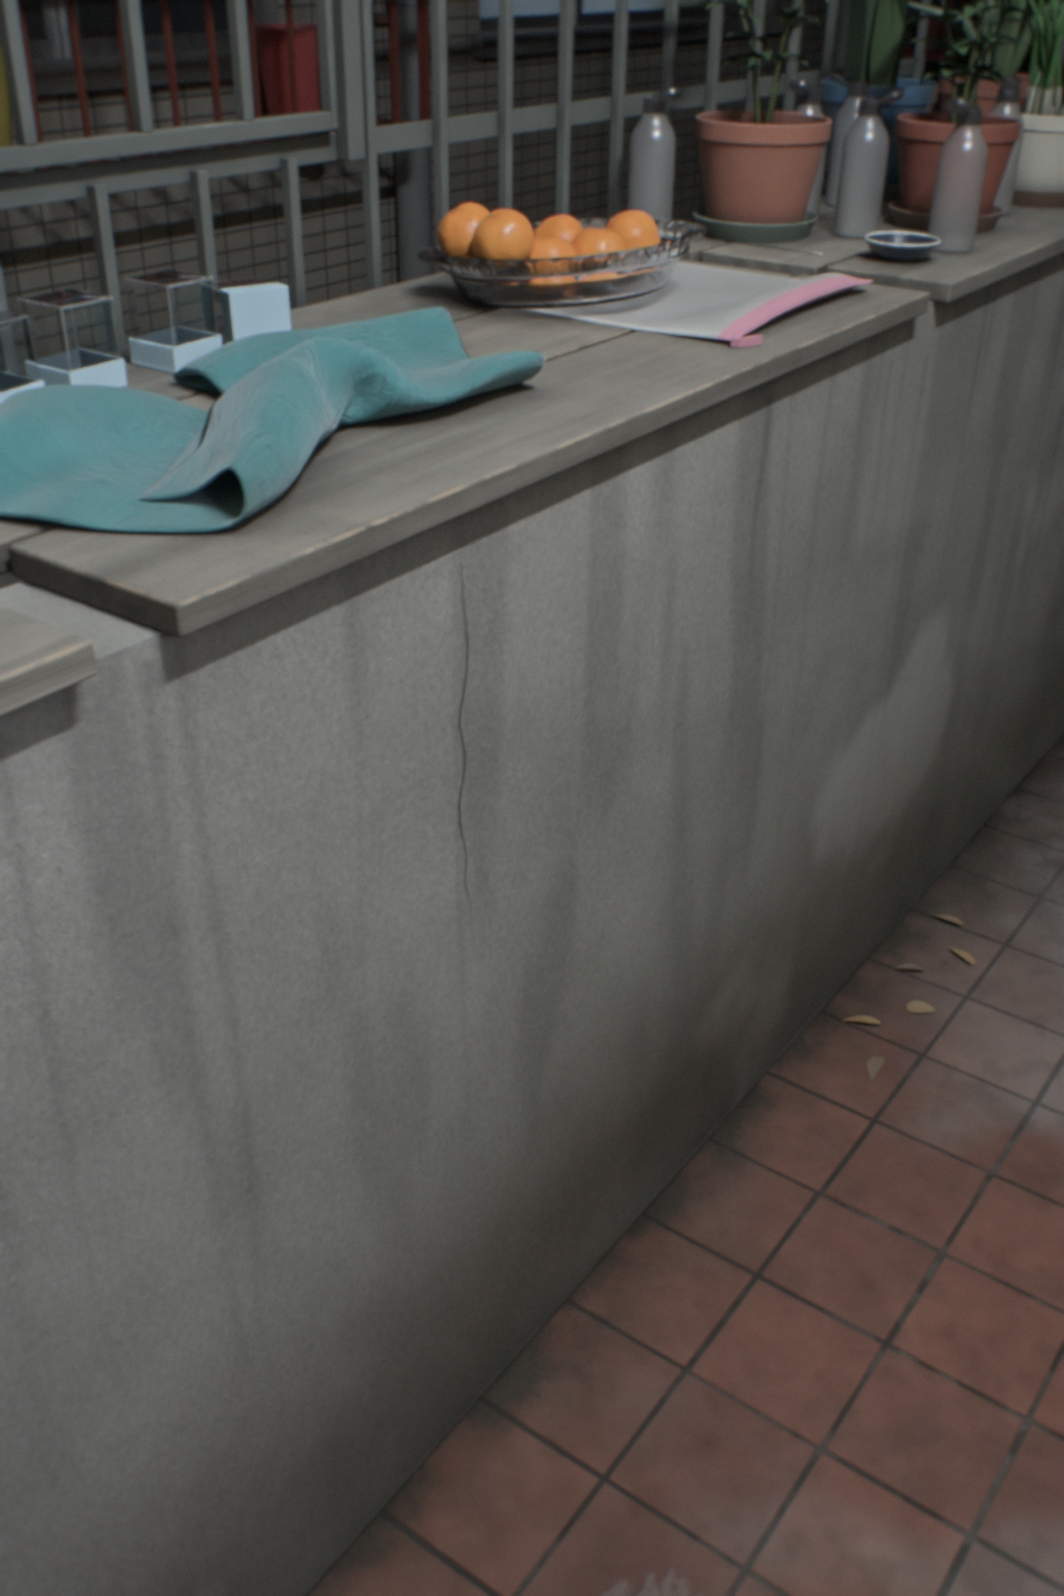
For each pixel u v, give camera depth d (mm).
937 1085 1909
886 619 1771
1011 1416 1483
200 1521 1135
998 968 2128
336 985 1059
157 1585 1113
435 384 1100
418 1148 1233
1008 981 2102
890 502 1661
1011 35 2161
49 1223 888
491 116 1616
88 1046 868
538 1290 1538
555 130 5131
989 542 2014
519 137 4984
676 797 1437
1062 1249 1673
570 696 1205
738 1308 1595
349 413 1066
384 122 4072
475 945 1205
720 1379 1516
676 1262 1649
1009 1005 2055
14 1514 947
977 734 2273
